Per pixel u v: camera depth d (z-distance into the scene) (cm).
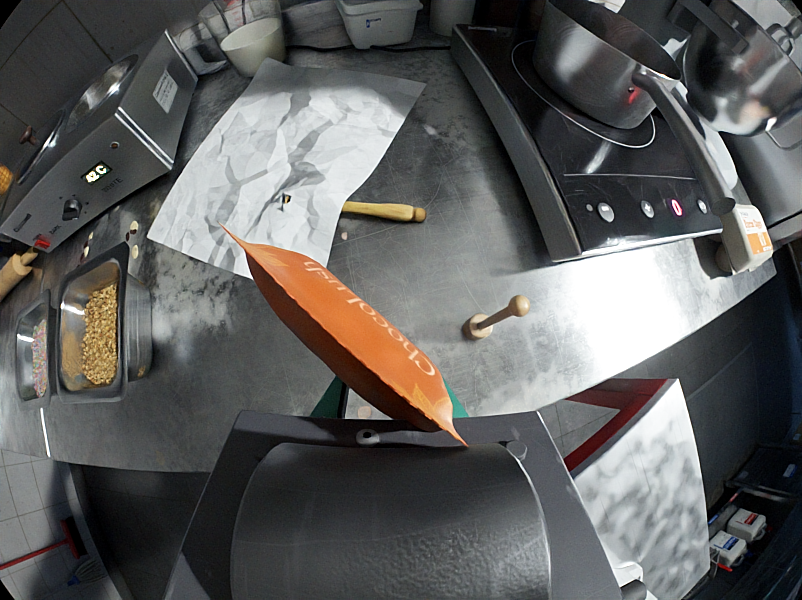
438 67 32.8
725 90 16.4
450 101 31.2
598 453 21.0
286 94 31.6
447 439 7.1
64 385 17.0
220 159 29.3
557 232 23.2
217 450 22.7
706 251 28.0
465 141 29.7
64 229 24.2
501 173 28.9
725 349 114.0
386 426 7.4
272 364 24.6
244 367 24.5
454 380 24.6
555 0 18.0
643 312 26.0
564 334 25.4
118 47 21.1
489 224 27.5
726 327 117.0
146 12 18.8
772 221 30.3
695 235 21.8
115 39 19.4
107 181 22.8
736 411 104.9
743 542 49.9
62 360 17.8
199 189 28.4
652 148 23.5
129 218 27.9
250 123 30.5
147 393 23.5
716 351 113.8
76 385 18.5
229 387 24.0
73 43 13.8
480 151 29.4
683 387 109.9
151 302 25.1
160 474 98.2
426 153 29.2
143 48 19.3
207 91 32.8
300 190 25.4
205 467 22.2
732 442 100.5
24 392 16.8
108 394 17.1
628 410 24.1
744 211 22.1
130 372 20.0
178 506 95.1
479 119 30.6
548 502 5.1
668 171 22.9
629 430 20.7
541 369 24.8
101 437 21.8
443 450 5.1
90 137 16.0
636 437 20.4
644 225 21.1
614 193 21.7
